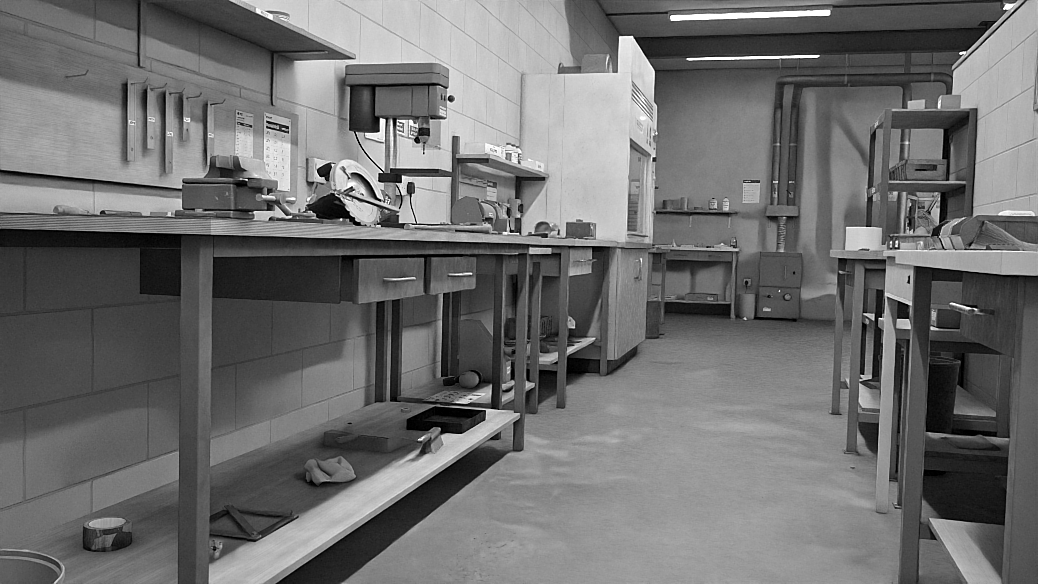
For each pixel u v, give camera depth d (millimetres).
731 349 8077
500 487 3309
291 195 3322
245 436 3127
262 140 3118
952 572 2557
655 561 2577
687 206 12081
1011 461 1392
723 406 5144
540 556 2591
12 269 2133
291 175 3316
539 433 4269
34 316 2203
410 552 2593
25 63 2120
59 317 2281
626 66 6166
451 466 3596
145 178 2543
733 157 12050
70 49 2253
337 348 3775
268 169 3159
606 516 2992
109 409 2469
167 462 2721
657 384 5896
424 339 4738
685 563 2568
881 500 3123
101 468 2449
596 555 2613
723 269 12139
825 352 8053
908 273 2618
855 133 11656
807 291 11880
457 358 5073
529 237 3716
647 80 6964
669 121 12242
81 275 2348
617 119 6195
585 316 6305
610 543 2722
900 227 9982
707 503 3179
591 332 6299
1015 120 4081
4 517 2140
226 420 3012
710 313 12205
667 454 3912
